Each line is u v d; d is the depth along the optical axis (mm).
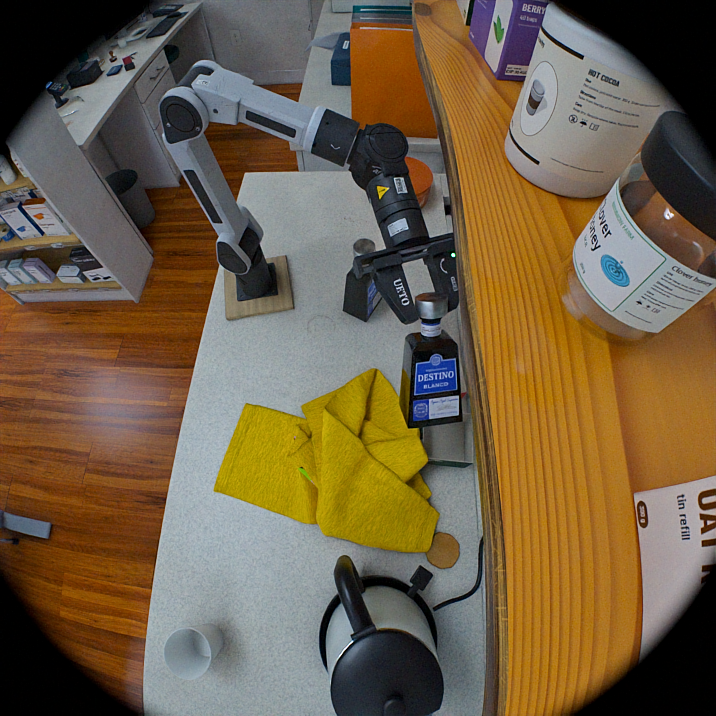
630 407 162
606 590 129
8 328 1833
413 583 523
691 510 110
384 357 729
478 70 297
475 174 231
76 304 1889
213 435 664
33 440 1557
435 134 1027
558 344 177
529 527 141
